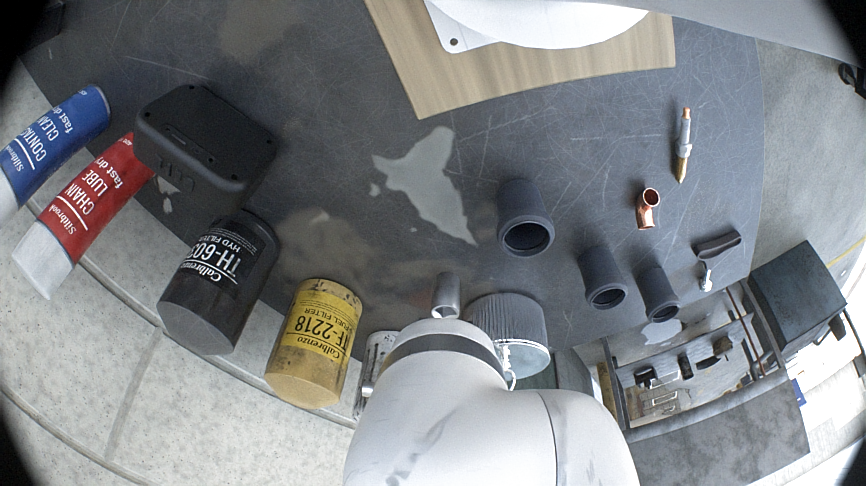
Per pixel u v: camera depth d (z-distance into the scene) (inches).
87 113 6.44
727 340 59.20
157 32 5.97
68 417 5.36
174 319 8.25
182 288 8.62
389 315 16.76
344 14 6.57
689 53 5.97
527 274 13.55
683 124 7.27
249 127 8.47
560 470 3.34
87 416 6.27
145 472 7.46
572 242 11.97
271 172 10.50
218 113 7.72
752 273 57.69
